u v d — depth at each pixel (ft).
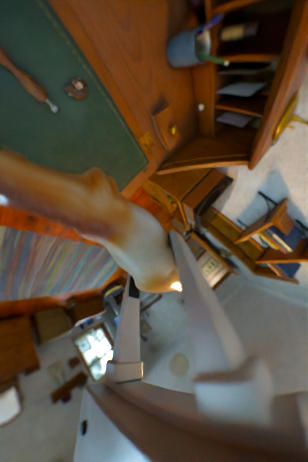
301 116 0.467
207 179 1.978
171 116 0.763
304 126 0.507
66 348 4.891
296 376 1.069
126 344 0.185
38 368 2.511
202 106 0.786
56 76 0.249
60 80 0.274
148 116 0.738
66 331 5.092
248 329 4.028
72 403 2.578
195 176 2.096
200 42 0.280
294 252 1.431
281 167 1.054
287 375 1.256
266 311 3.962
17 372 1.849
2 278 2.242
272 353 2.139
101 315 8.511
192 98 0.771
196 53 0.331
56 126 0.437
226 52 0.337
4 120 0.236
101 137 0.669
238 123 0.767
